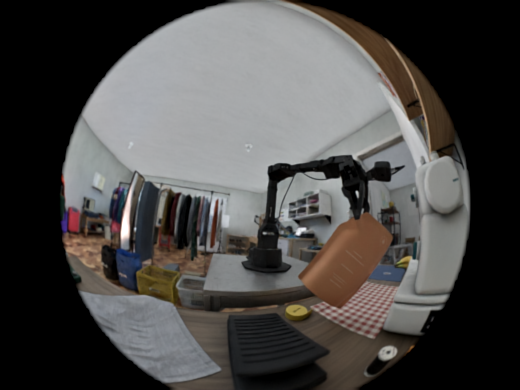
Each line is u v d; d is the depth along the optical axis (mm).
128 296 96
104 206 1746
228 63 744
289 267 491
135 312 77
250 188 4872
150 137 1740
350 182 230
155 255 2206
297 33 343
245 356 57
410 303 52
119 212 1271
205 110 1433
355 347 67
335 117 1395
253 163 3044
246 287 280
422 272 57
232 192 4996
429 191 61
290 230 2986
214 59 655
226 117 1624
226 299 239
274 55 661
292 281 340
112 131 1012
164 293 811
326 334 124
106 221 1645
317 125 1645
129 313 64
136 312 79
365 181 242
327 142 1988
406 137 601
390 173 191
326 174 399
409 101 173
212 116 1575
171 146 2205
